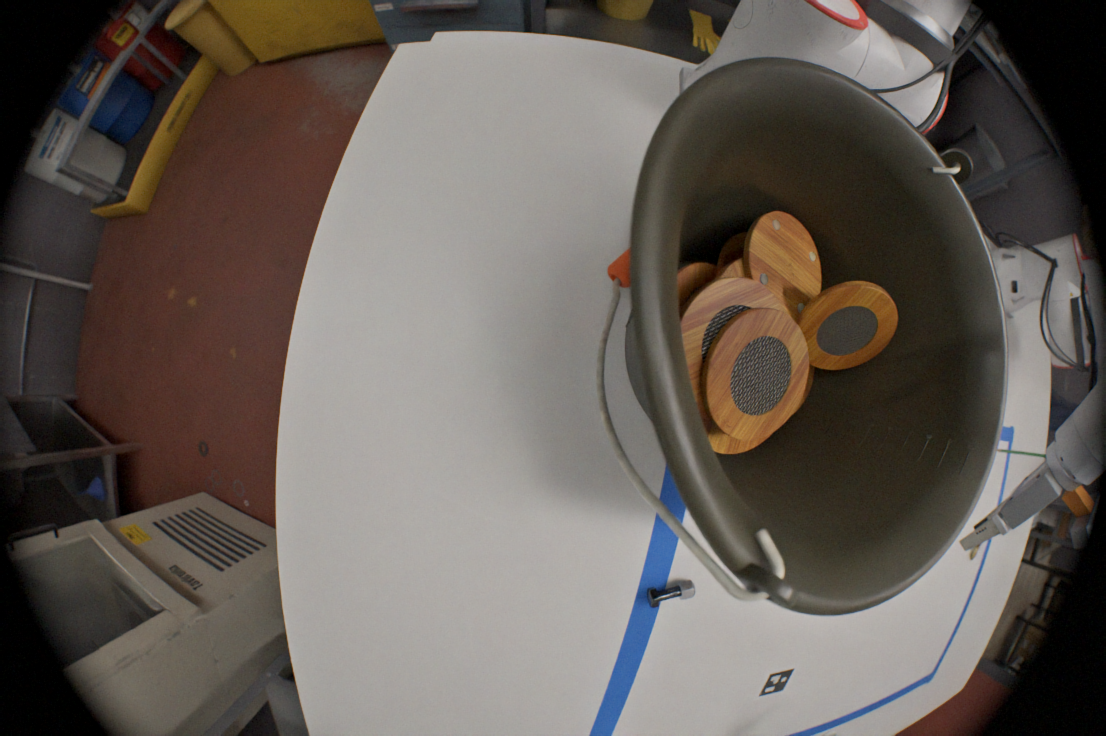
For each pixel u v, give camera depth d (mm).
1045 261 213
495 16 798
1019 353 360
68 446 830
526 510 344
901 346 209
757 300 218
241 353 1061
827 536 156
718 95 120
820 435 270
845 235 226
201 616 471
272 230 1079
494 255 353
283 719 508
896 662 334
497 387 348
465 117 359
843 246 236
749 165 196
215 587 586
